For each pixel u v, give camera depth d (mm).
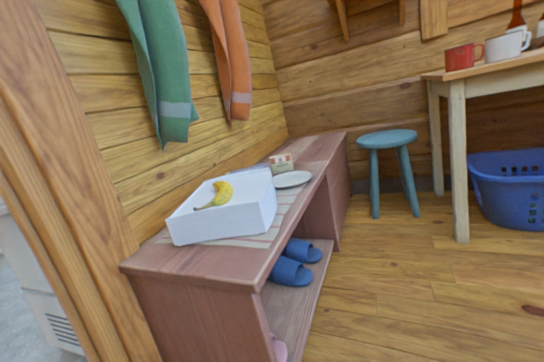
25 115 482
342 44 1464
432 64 1332
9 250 835
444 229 1164
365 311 845
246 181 769
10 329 1191
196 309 550
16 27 489
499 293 816
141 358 639
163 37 661
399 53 1372
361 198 1650
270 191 661
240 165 1175
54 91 526
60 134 526
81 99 585
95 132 605
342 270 1053
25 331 1151
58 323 879
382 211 1435
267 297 909
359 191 1708
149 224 711
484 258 958
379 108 1496
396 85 1425
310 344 778
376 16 1359
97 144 606
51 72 525
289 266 951
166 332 633
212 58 1058
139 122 715
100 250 573
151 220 719
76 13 598
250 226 588
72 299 569
